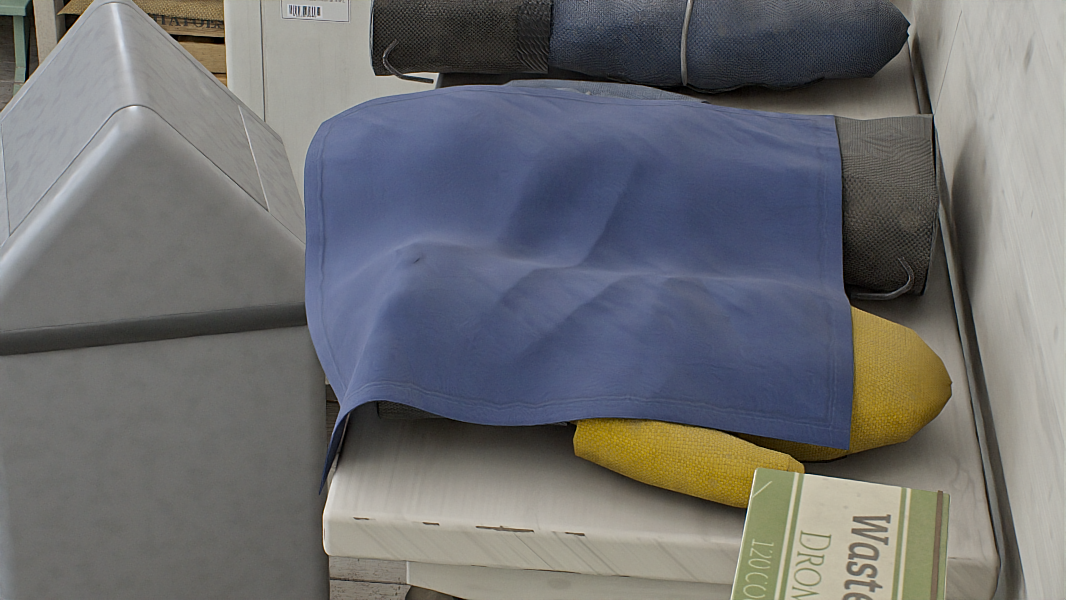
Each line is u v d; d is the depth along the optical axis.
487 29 1.086
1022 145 0.830
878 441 0.824
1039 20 0.805
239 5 2.783
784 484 0.691
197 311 2.280
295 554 2.472
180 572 2.446
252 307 2.291
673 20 1.078
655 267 0.899
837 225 0.911
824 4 1.095
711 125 0.954
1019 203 0.820
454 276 0.852
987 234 0.910
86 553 2.403
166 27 3.970
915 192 0.912
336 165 0.954
